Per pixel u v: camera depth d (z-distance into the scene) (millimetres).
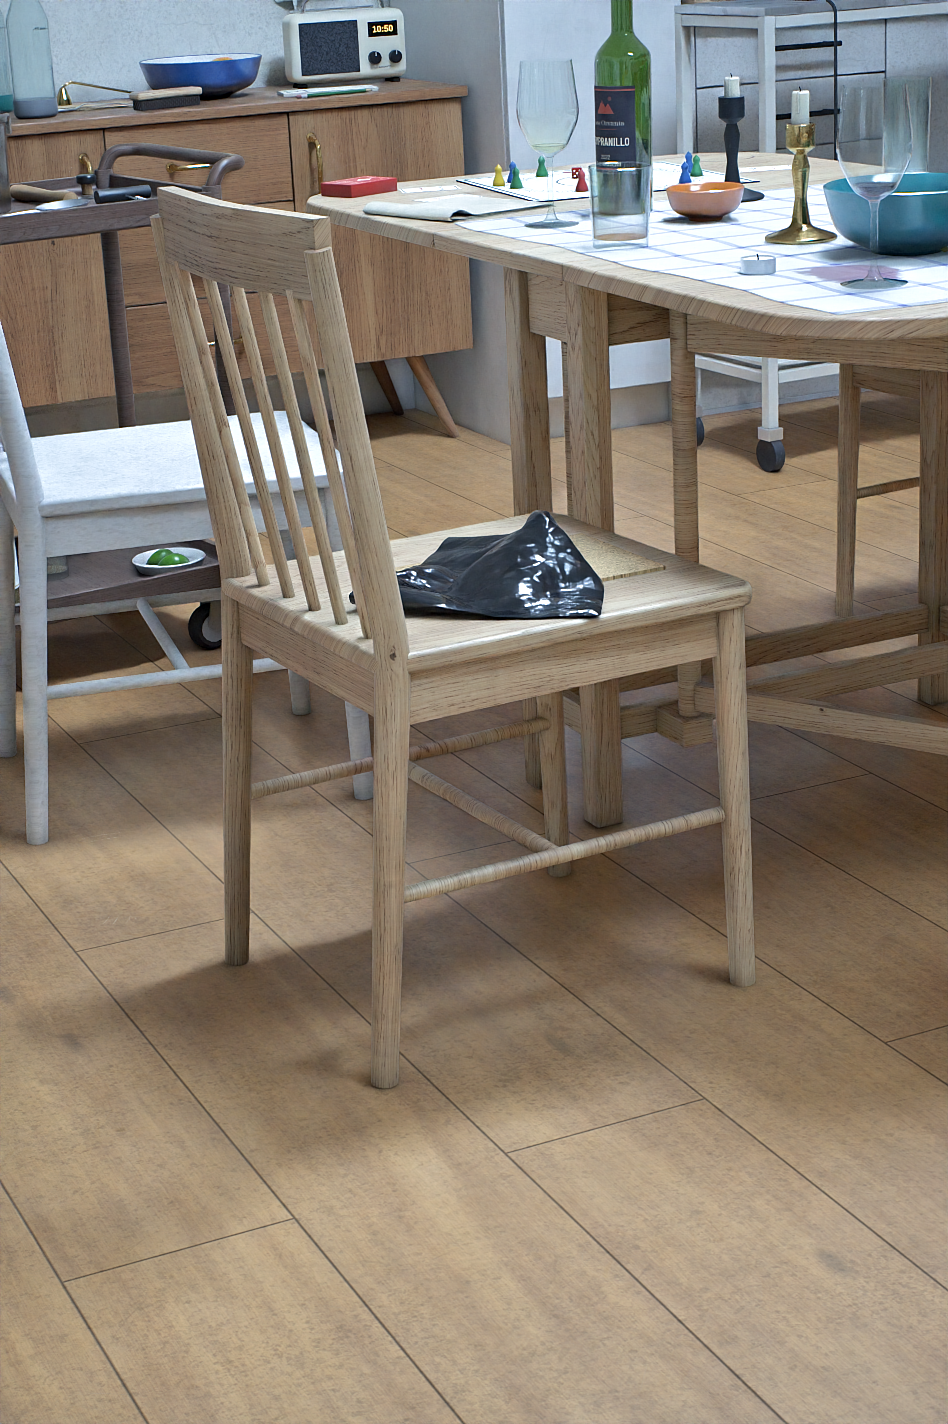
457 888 2511
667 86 5249
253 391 5638
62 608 3538
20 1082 2579
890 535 4508
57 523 3116
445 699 2444
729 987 2715
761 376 4981
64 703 3797
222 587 2714
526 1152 2384
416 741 3548
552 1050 2589
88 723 3698
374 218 3343
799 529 4580
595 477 3044
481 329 5410
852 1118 2417
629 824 3196
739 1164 2342
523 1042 2611
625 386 5402
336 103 5095
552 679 2500
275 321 2381
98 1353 2090
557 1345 2068
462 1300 2140
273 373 5208
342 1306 2141
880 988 2694
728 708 2609
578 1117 2447
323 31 5294
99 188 4121
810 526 4597
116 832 3259
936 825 3141
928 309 2454
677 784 3328
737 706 2609
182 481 3162
